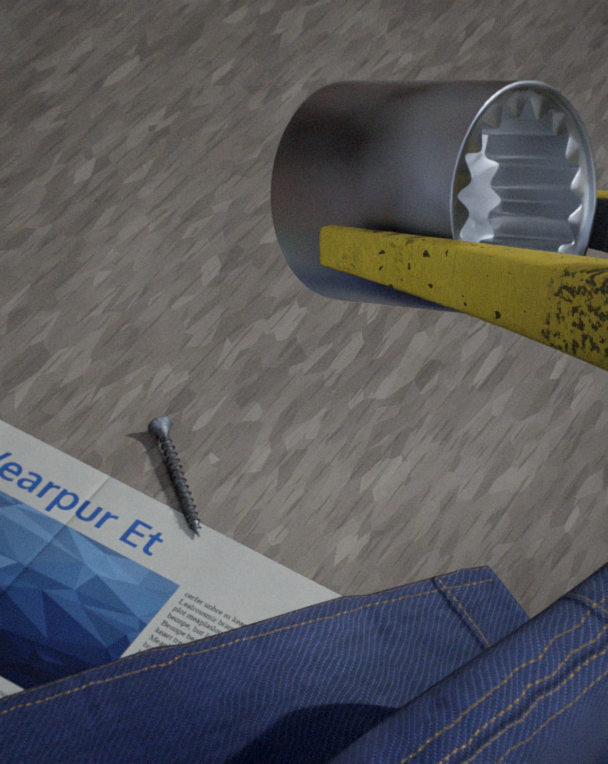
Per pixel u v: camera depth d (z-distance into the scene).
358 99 0.374
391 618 0.620
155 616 0.616
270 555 0.638
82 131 0.780
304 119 0.379
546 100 0.367
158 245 0.737
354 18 0.852
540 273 0.326
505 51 0.846
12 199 0.747
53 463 0.656
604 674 0.527
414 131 0.358
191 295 0.720
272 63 0.824
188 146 0.780
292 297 0.725
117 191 0.757
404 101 0.366
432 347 0.713
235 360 0.699
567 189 0.376
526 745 0.515
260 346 0.705
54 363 0.689
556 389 0.704
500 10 0.867
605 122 0.818
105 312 0.709
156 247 0.736
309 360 0.702
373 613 0.621
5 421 0.667
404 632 0.616
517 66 0.839
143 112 0.792
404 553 0.644
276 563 0.635
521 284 0.330
